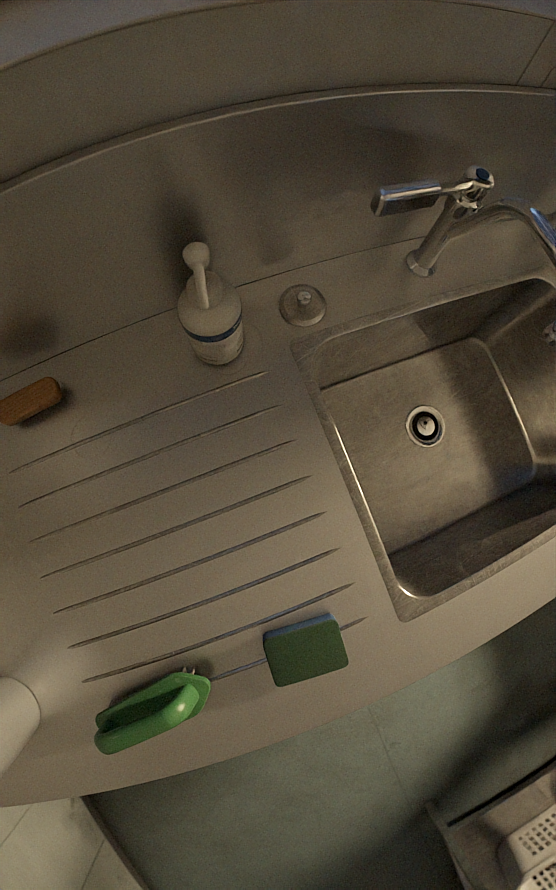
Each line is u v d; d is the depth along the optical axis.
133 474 0.462
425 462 0.740
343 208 0.418
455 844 0.950
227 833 1.134
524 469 0.755
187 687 0.387
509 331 0.708
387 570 0.466
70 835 0.870
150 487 0.461
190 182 0.301
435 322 0.608
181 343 0.492
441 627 0.460
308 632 0.418
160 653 0.430
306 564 0.459
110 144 0.234
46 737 0.396
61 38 0.152
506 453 0.757
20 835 0.705
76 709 0.407
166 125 0.240
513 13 0.201
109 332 0.486
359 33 0.211
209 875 1.088
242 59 0.211
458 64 0.254
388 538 0.712
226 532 0.460
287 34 0.200
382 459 0.734
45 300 0.364
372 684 0.442
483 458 0.751
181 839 1.113
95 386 0.475
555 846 0.846
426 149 0.350
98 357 0.481
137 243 0.349
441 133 0.330
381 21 0.203
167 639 0.434
